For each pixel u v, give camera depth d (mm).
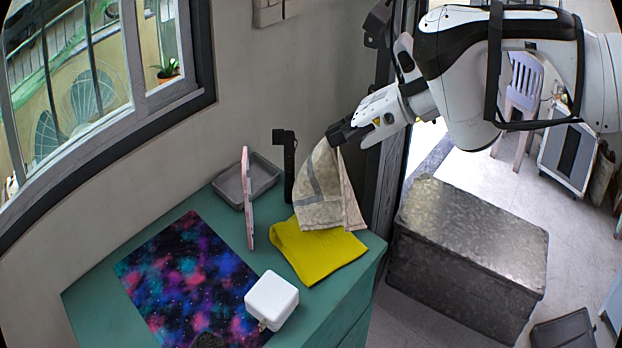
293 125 1078
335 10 1044
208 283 667
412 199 1740
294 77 1008
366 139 630
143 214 756
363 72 1288
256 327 606
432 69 437
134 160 695
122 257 698
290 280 682
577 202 2286
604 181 2096
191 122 785
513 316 1436
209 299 642
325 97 1157
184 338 581
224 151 896
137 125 689
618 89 262
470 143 477
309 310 636
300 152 1152
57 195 567
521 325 1433
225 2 740
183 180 821
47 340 585
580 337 1383
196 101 788
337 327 707
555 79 2464
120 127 662
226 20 761
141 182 726
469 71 421
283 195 852
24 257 503
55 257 583
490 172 2527
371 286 786
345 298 664
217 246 734
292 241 728
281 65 950
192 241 740
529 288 1332
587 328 1408
